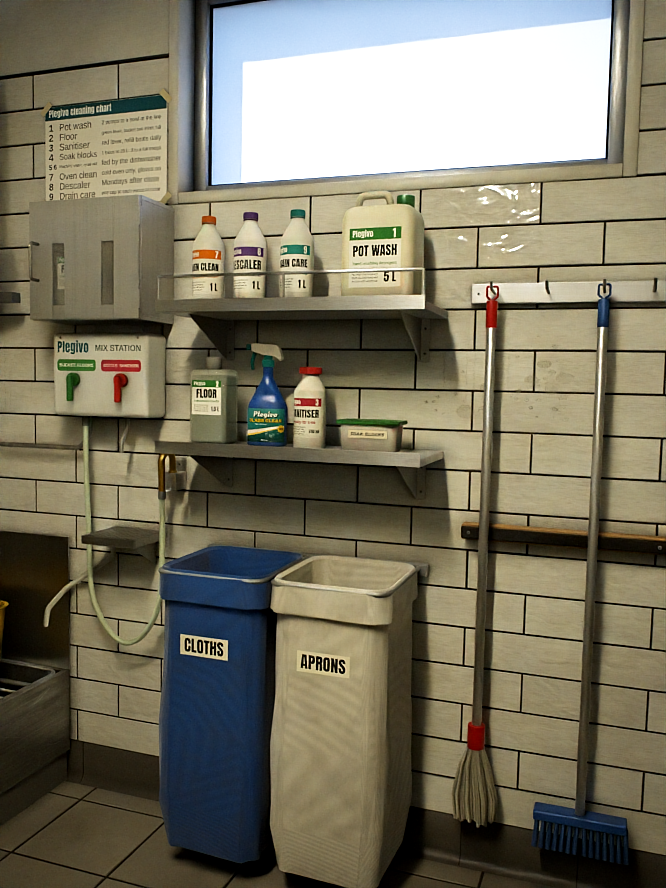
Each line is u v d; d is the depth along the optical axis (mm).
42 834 2255
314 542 2246
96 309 2217
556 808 2012
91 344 2315
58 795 2468
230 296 2280
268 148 2335
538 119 2083
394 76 2200
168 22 2291
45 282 2267
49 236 2252
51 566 2532
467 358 2071
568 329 1984
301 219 2030
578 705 2036
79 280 2229
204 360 2321
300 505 2253
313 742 1908
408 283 1917
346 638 1874
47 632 2555
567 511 2014
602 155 2038
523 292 1997
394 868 2130
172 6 2275
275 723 1958
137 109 2333
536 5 2066
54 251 2363
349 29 2232
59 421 2502
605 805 2033
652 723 1980
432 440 2116
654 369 1925
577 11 2034
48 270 2261
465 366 2074
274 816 1961
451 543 2118
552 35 2058
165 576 2012
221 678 1991
